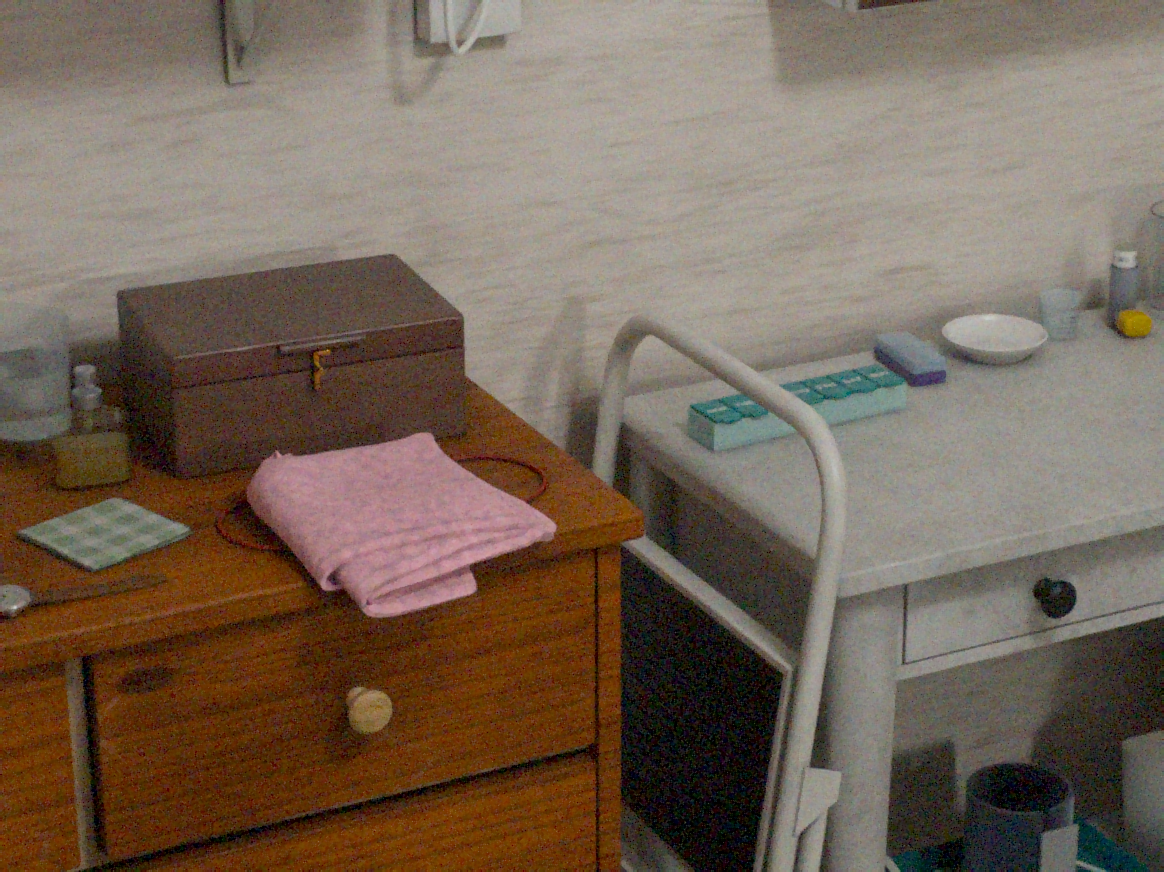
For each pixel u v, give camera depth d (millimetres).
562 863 2312
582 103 2606
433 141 2552
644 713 2581
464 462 2301
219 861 2167
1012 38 2793
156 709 2099
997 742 3090
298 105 2483
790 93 2701
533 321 2659
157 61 2413
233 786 2150
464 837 2260
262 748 2150
